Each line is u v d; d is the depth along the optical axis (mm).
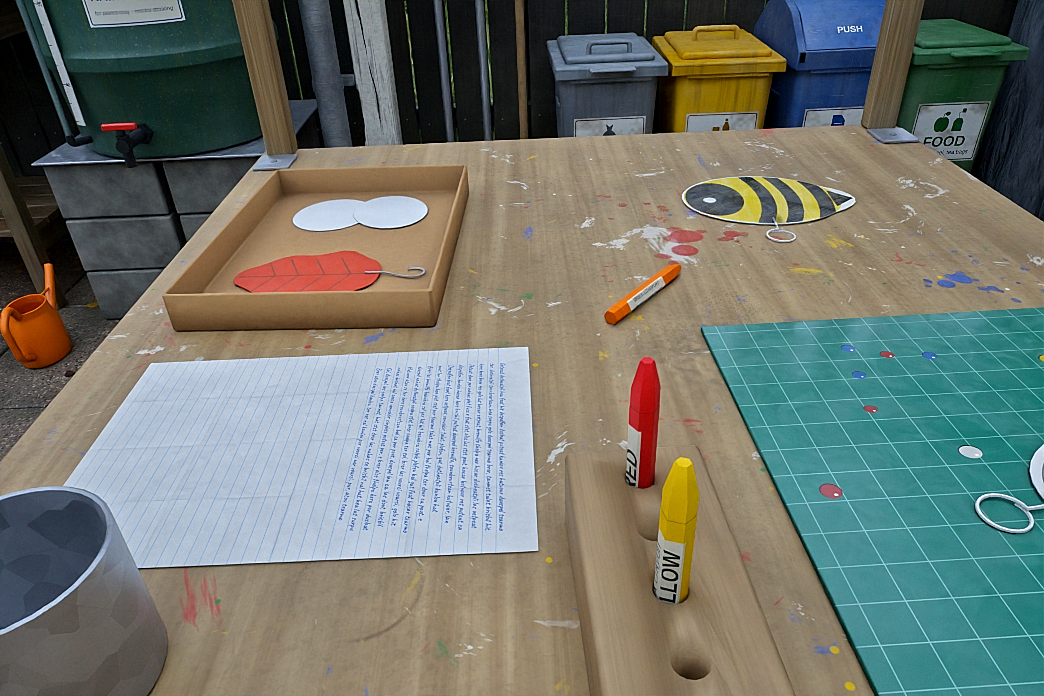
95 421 449
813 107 2068
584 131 2091
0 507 293
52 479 406
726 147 836
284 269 602
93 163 1866
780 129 884
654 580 275
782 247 615
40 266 2106
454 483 390
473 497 381
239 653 310
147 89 1747
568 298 556
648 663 249
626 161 808
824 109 2072
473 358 490
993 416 415
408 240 645
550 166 804
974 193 697
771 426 415
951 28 2133
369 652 308
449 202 716
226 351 510
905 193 703
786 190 716
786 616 315
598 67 1979
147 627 293
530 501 377
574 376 470
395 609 326
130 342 525
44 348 1900
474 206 715
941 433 405
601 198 721
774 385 447
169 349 515
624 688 242
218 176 1909
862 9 2011
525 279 584
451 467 401
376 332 524
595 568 284
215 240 598
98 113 1793
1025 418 413
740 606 267
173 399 463
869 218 658
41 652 249
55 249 2553
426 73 2428
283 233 667
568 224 671
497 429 426
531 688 292
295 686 296
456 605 326
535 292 565
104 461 415
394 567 346
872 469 383
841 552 338
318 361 493
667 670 247
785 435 408
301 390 466
